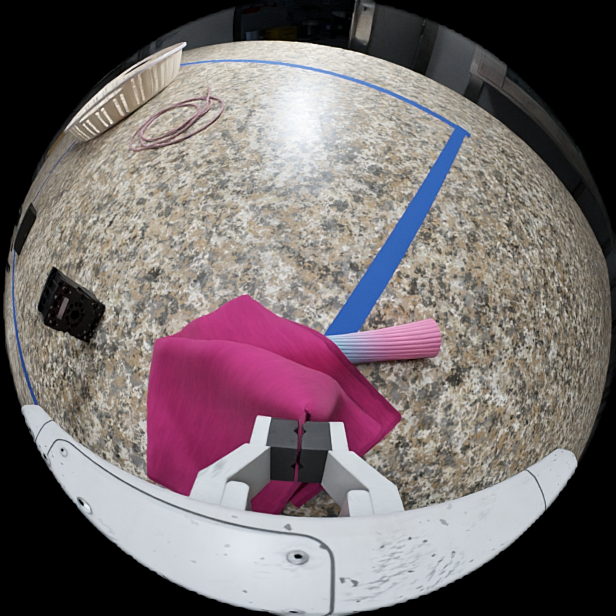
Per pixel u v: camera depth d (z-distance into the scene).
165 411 0.147
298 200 0.210
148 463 0.133
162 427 0.144
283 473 0.074
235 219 0.202
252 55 0.342
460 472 0.150
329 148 0.232
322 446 0.073
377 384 0.170
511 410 0.165
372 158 0.232
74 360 0.157
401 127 0.256
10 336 0.137
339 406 0.146
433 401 0.168
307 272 0.191
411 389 0.170
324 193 0.213
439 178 0.231
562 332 0.189
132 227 0.197
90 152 0.244
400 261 0.197
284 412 0.095
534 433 0.157
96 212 0.203
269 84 0.280
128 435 0.146
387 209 0.212
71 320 0.134
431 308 0.188
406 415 0.164
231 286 0.185
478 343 0.182
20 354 0.139
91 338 0.165
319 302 0.185
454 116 0.288
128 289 0.180
